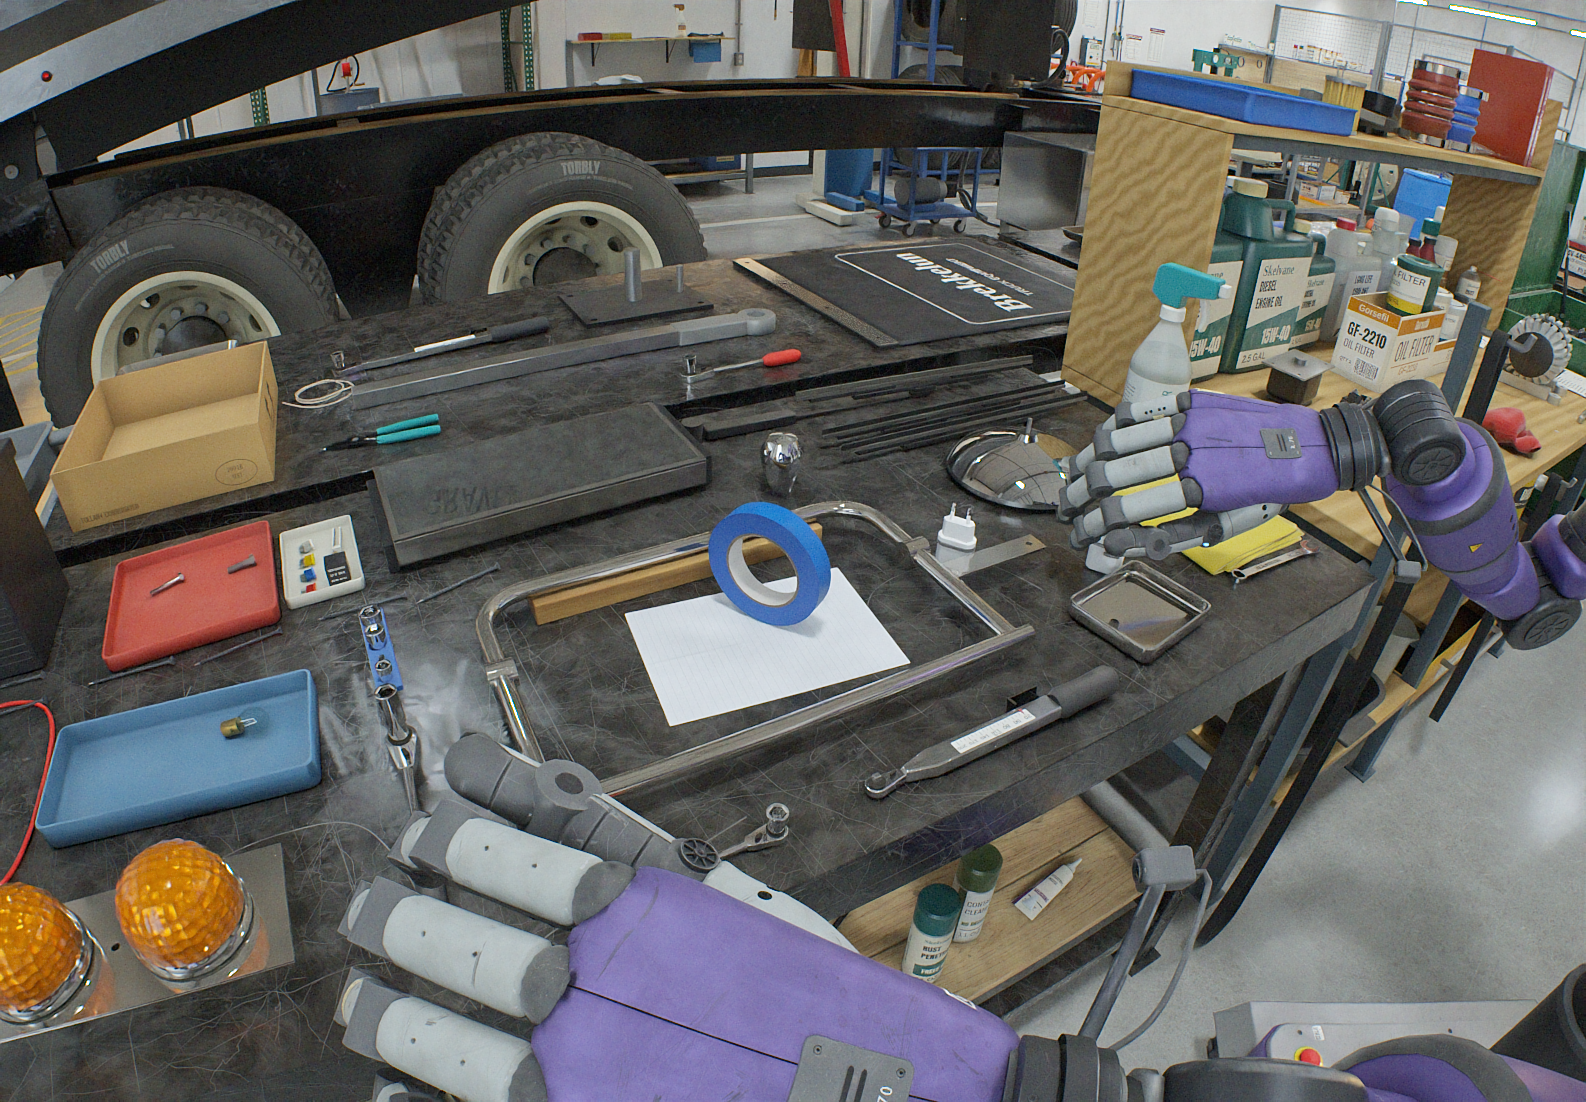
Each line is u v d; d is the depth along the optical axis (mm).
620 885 289
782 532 803
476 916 294
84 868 554
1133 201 1331
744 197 6967
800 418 1271
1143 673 820
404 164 3104
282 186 2900
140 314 2427
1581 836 1632
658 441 1086
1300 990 1395
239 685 711
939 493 1102
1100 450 852
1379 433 771
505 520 951
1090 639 864
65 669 743
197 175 2709
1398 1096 262
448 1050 259
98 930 486
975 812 702
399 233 3225
